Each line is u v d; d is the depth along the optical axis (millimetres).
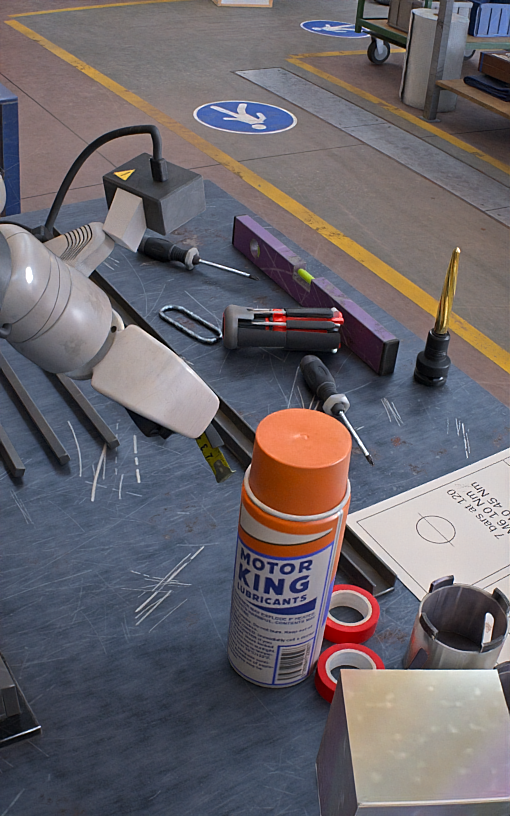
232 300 1329
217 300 1326
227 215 1560
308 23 6124
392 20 5085
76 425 1071
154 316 1278
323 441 681
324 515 681
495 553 952
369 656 808
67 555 904
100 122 4142
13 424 1063
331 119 4402
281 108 4477
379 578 910
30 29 5580
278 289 1366
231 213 1568
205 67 4996
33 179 3563
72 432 1061
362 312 1231
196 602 870
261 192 3597
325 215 3469
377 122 4431
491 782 498
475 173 3992
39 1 6313
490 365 2718
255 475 687
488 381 2647
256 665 780
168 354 679
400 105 4710
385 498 1012
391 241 3336
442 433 1115
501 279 3176
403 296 3009
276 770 726
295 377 1186
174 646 825
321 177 3775
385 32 5013
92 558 904
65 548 912
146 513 963
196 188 692
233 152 3929
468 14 5038
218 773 719
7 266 592
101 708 762
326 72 5103
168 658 813
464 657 740
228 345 1201
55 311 636
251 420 1106
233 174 3726
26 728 722
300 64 5195
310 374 1150
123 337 699
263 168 3803
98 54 5113
